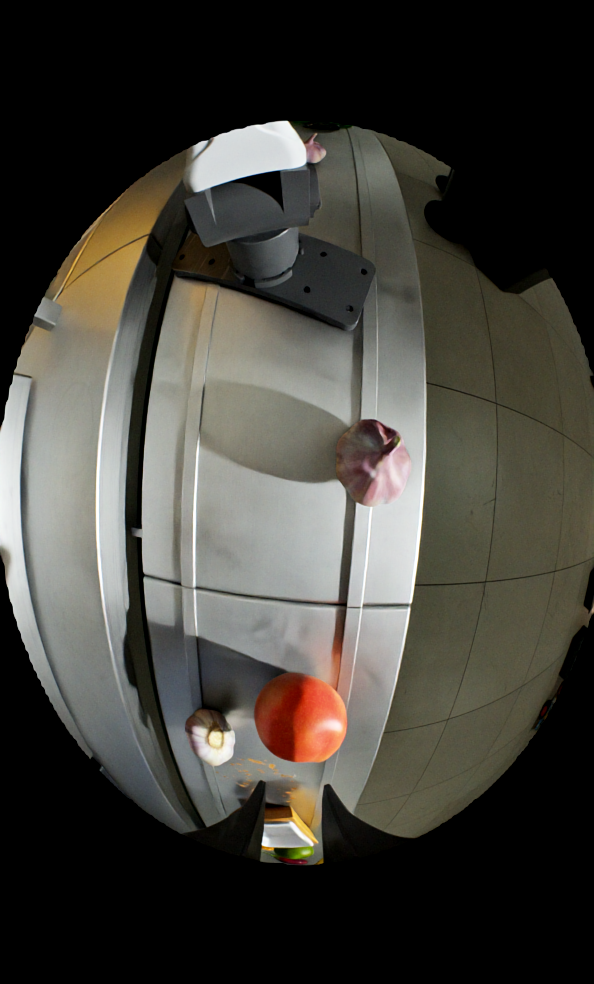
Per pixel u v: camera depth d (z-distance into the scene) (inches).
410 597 10.03
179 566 10.05
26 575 7.48
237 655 10.16
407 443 9.81
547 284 39.81
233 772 10.47
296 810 10.60
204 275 9.13
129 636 10.18
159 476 9.93
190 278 9.61
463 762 45.62
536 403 42.08
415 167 39.42
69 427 7.72
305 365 9.74
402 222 9.39
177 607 10.12
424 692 44.43
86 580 7.93
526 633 43.97
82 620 8.01
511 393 42.14
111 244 7.38
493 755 45.87
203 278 9.39
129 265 7.46
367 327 9.54
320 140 9.03
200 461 9.90
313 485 9.89
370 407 9.66
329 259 9.04
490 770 46.46
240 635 10.13
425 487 43.02
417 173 39.65
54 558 7.93
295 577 10.02
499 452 42.63
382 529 9.93
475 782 46.61
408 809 46.54
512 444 42.53
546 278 22.94
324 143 9.05
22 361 7.57
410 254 9.48
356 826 2.29
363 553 9.85
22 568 7.09
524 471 42.68
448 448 42.74
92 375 7.65
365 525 9.81
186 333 9.72
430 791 46.12
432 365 42.26
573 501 42.69
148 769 8.34
